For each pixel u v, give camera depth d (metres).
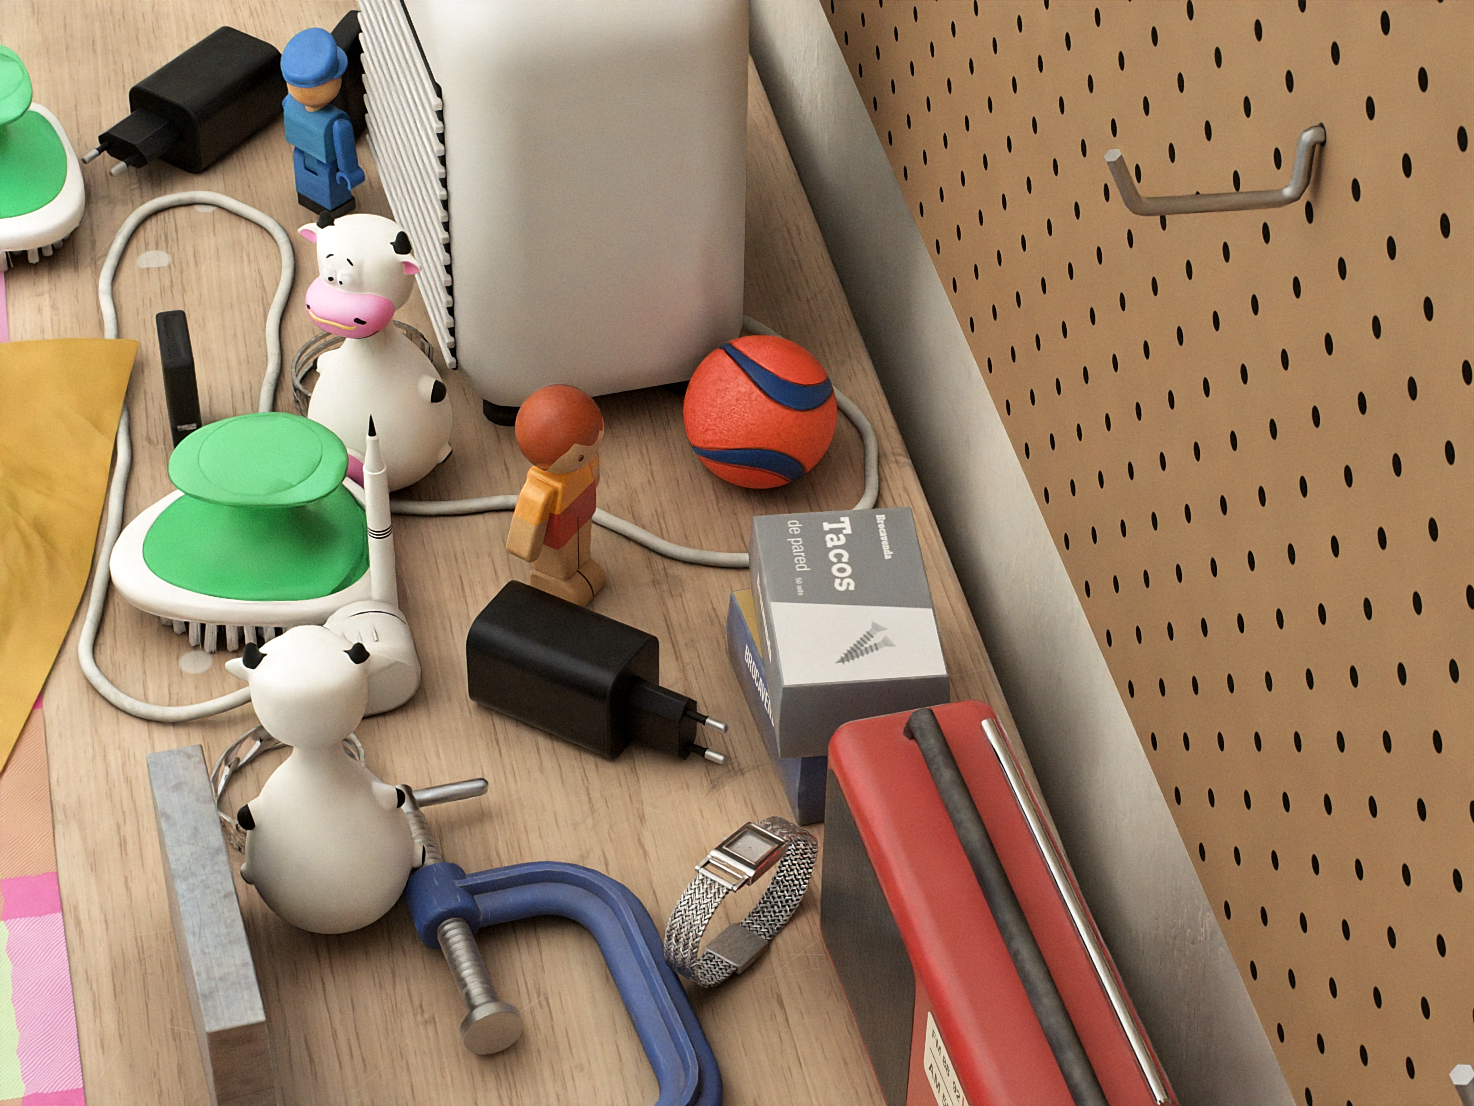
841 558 1.218
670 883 1.196
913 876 1.048
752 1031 1.144
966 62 1.190
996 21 1.142
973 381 1.332
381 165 1.453
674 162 1.298
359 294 1.275
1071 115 1.067
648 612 1.305
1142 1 0.977
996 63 1.149
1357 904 0.896
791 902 1.183
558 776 1.236
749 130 1.558
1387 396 0.824
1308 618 0.905
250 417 1.278
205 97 1.505
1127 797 1.188
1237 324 0.931
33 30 1.614
